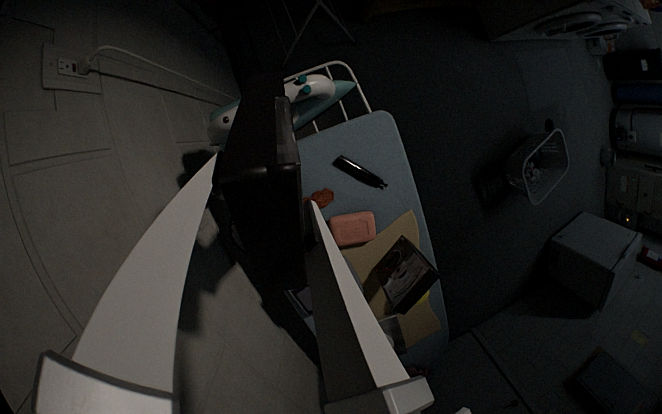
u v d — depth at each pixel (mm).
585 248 1361
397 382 55
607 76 1419
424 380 60
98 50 152
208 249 445
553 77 1343
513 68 1294
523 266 1791
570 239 1559
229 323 398
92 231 170
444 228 1524
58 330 73
